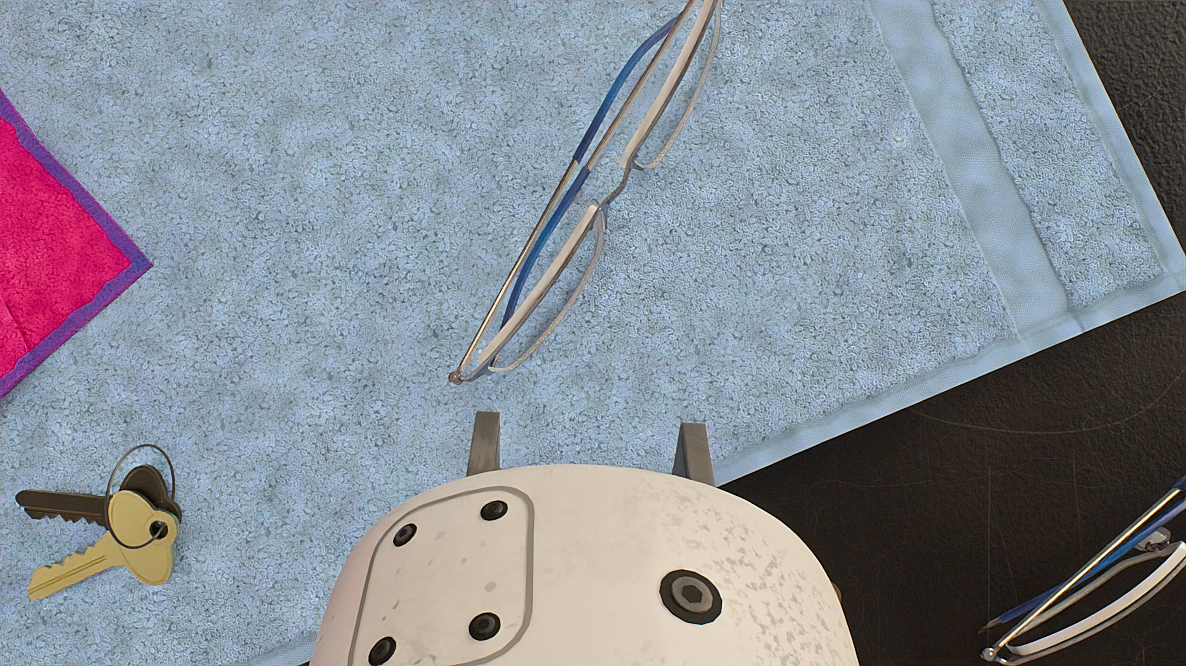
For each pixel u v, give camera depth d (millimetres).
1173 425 271
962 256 272
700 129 276
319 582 268
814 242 273
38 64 282
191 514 270
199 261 276
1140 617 266
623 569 106
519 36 280
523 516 113
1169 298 274
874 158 275
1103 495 269
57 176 276
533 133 277
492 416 151
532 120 278
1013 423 272
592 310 273
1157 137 277
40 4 284
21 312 274
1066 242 271
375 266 275
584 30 279
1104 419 271
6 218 275
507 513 114
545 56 279
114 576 269
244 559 269
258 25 282
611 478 120
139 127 280
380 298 274
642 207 275
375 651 102
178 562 269
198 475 271
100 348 275
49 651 268
